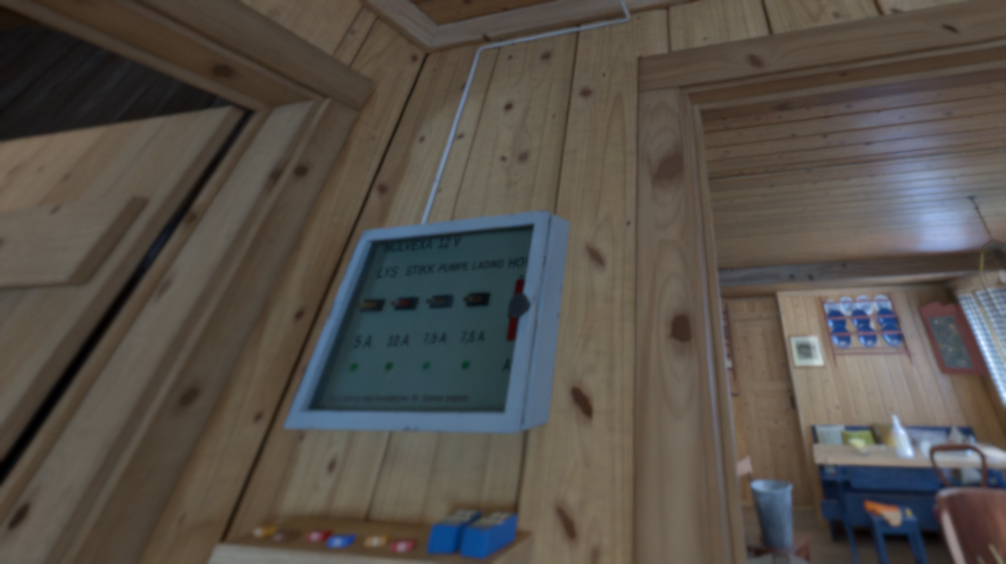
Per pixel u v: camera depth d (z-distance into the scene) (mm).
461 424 408
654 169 576
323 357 496
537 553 386
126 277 508
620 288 507
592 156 630
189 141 614
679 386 424
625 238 542
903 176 1856
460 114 755
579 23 816
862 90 661
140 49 526
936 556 3922
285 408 523
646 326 463
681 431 402
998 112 1346
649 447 401
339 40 702
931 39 587
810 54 624
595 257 537
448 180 674
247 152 608
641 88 668
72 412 426
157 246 534
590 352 474
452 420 412
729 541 380
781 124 1378
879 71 615
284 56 598
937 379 5072
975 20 587
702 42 710
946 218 2541
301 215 579
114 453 397
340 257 648
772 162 1671
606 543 379
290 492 467
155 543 410
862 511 3904
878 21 628
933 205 2279
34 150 692
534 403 428
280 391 530
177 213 790
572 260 543
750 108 703
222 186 578
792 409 5697
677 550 356
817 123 1378
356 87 698
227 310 485
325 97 655
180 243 527
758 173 1774
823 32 642
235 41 544
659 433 405
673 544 359
